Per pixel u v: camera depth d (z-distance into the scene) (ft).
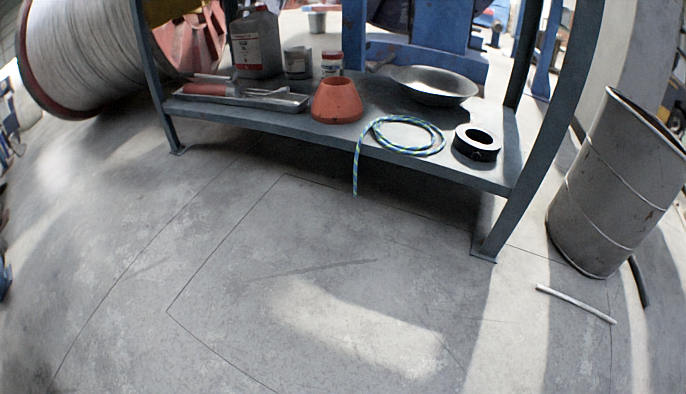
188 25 3.930
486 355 1.482
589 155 1.607
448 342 1.575
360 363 1.501
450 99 2.103
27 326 1.121
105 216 2.319
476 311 1.720
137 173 2.873
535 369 1.348
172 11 2.318
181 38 3.787
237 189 2.613
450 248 2.121
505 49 9.940
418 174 2.789
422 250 2.112
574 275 1.849
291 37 8.685
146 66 2.213
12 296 1.250
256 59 2.779
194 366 1.399
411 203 2.484
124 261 1.927
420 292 1.851
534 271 1.921
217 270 1.948
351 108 2.026
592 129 1.583
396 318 1.716
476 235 2.188
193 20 4.896
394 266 2.010
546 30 3.984
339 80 2.112
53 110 2.958
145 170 2.910
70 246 1.967
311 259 2.051
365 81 2.810
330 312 1.749
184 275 1.893
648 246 1.971
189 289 1.809
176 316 1.639
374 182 2.687
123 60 3.108
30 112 6.705
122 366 1.268
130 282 1.785
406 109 2.298
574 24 0.744
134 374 1.254
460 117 2.245
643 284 1.539
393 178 2.735
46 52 1.913
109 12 2.169
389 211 2.411
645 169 1.049
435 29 4.765
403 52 5.355
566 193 1.956
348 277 1.945
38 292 1.453
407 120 2.108
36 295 1.418
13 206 2.426
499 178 1.634
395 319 1.711
